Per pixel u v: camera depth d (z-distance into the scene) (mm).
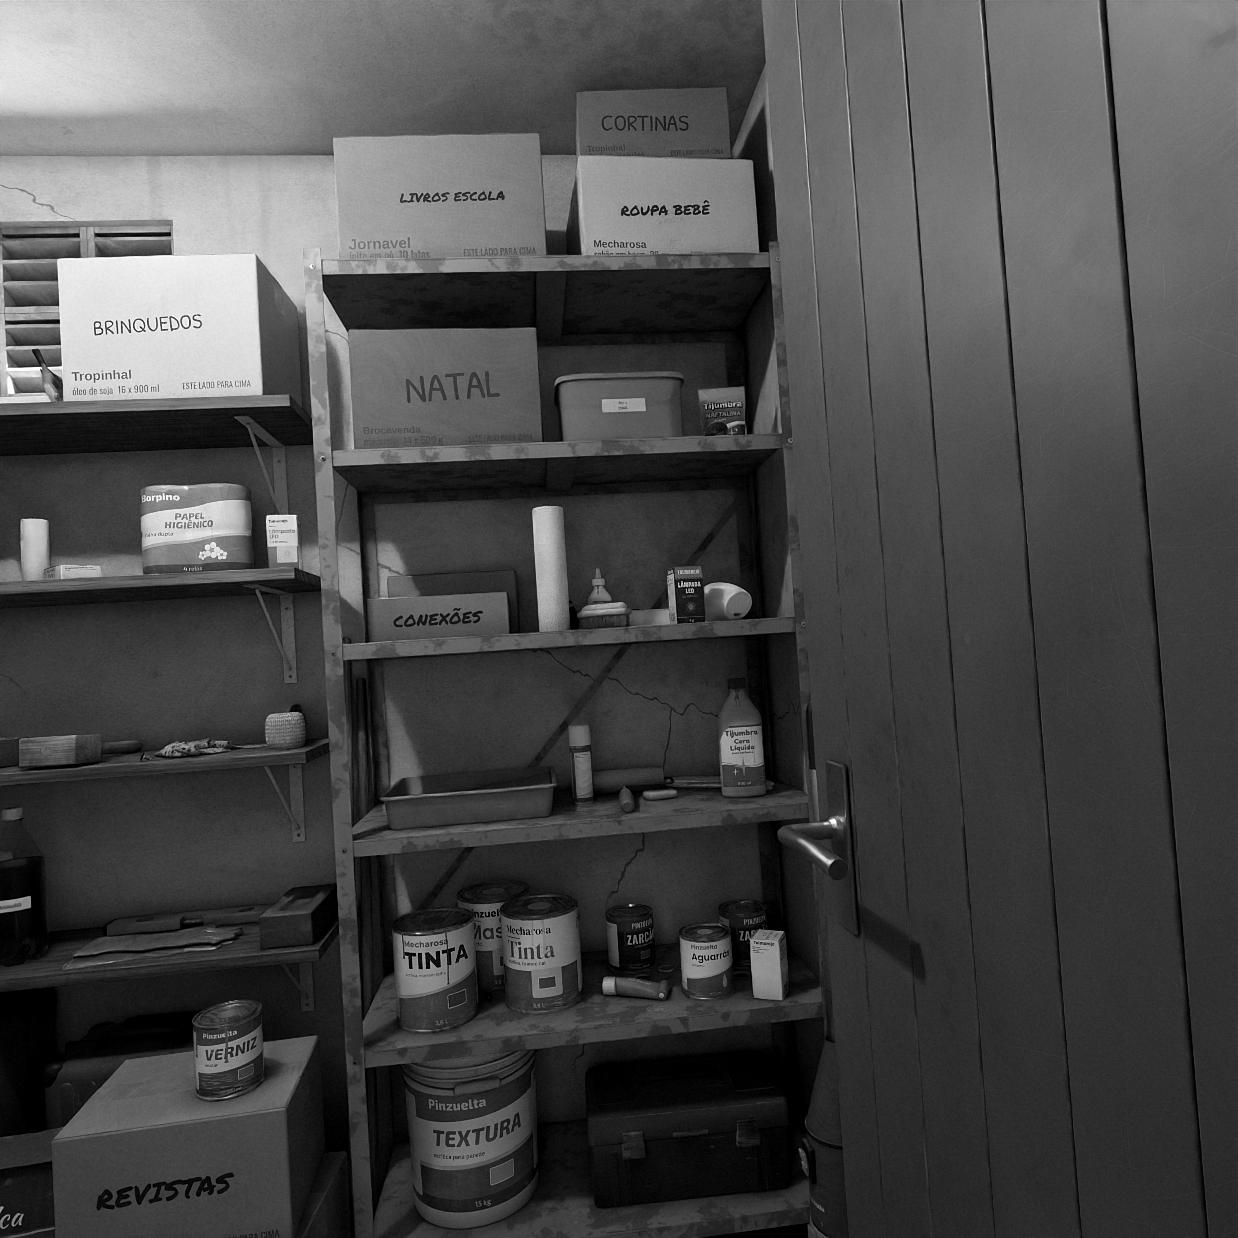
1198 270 349
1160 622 380
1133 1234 421
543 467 1791
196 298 1656
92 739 1637
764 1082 1706
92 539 1888
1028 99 449
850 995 771
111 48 1597
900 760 644
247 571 1635
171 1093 1387
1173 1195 393
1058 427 441
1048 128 435
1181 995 381
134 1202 1282
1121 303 392
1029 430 465
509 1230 1580
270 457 1933
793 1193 1634
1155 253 371
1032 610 475
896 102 590
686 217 1690
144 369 1644
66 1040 1844
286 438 1875
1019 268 466
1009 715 500
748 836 2013
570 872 1968
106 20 1529
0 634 1861
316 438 1550
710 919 1997
